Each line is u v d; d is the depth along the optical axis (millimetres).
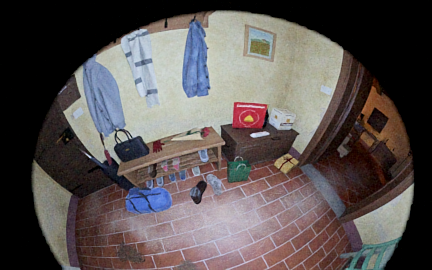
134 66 298
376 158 1736
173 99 755
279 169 1366
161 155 872
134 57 228
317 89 627
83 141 557
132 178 936
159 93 654
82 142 555
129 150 744
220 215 1028
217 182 1135
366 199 629
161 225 942
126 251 716
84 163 722
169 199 963
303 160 1292
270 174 1322
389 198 261
